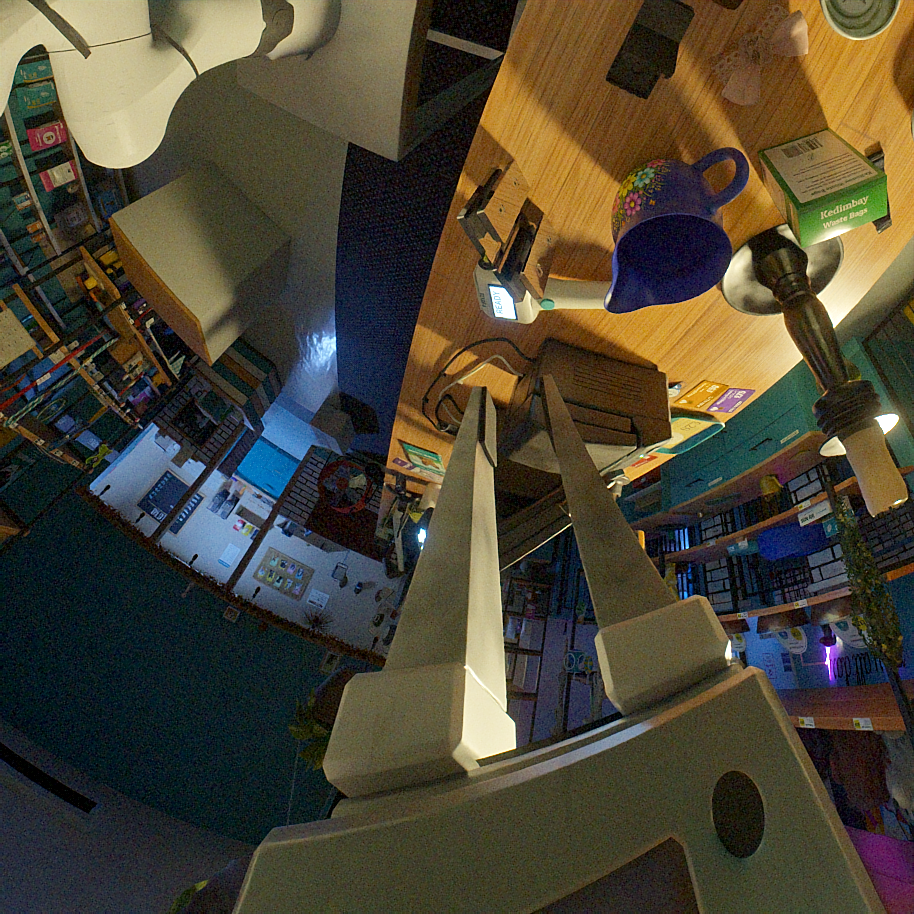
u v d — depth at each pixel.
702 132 0.373
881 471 0.138
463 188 0.391
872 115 0.369
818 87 0.362
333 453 2.476
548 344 0.420
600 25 0.352
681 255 0.334
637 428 0.344
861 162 0.292
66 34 0.105
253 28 0.333
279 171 1.465
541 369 0.379
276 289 1.535
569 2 0.348
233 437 1.860
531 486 0.357
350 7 0.483
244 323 1.212
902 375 1.369
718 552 0.963
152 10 1.293
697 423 0.486
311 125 1.402
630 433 0.347
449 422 0.520
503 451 0.328
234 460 1.750
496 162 0.383
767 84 0.362
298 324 1.754
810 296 0.334
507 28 1.300
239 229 1.330
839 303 0.427
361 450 2.295
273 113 1.397
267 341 1.877
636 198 0.294
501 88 0.366
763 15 0.347
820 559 0.722
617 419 0.346
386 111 0.515
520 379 0.442
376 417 2.001
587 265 0.410
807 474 1.200
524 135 0.376
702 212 0.268
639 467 0.546
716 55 0.357
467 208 0.301
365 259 1.550
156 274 0.780
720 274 0.274
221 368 1.541
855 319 1.609
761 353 0.448
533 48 0.357
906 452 0.885
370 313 1.647
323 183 1.464
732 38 0.353
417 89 0.557
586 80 0.363
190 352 2.120
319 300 1.663
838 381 0.233
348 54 0.497
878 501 0.119
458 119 1.373
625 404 0.372
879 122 0.370
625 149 0.377
